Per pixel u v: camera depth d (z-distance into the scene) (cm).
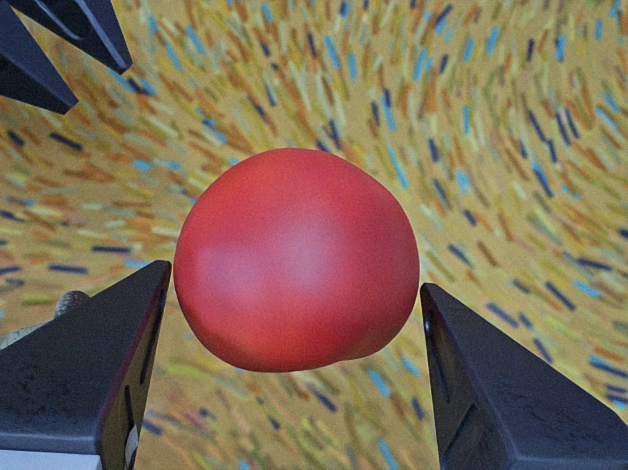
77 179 28.4
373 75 29.4
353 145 28.6
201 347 26.8
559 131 28.7
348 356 11.8
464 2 30.1
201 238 11.4
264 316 10.6
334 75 29.4
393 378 26.4
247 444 25.9
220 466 25.7
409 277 12.4
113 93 29.2
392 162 28.4
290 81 29.3
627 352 26.6
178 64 29.5
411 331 26.9
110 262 27.5
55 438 7.7
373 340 11.8
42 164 28.5
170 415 26.2
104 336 10.0
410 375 26.5
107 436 8.3
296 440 25.9
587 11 30.0
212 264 11.1
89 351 9.5
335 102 29.1
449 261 27.5
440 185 28.2
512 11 30.0
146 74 29.4
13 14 9.9
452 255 27.5
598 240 27.6
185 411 26.2
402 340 26.8
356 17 30.0
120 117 29.0
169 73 29.4
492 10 30.1
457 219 27.9
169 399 26.3
